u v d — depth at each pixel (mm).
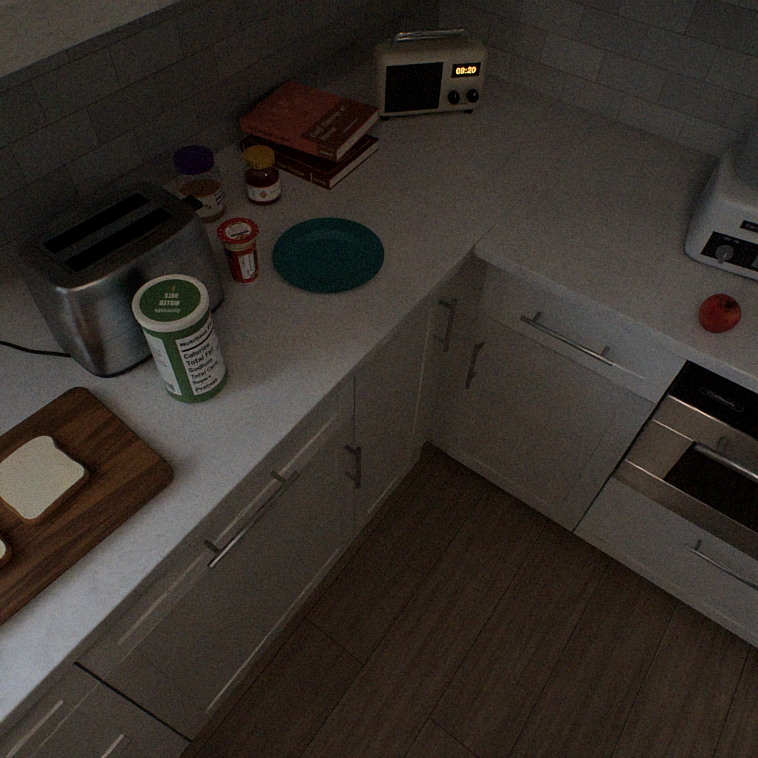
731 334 1090
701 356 1068
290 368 1016
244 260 1074
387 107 1443
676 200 1325
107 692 930
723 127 1384
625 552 1637
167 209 957
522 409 1513
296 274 1130
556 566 1772
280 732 1500
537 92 1588
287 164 1330
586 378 1304
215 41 1232
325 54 1516
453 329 1499
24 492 834
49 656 739
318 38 1468
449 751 1486
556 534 1832
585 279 1166
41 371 998
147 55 1125
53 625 761
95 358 946
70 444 896
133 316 935
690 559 1491
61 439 901
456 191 1322
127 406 961
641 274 1179
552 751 1492
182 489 877
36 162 1054
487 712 1539
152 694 1074
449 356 1577
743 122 1354
